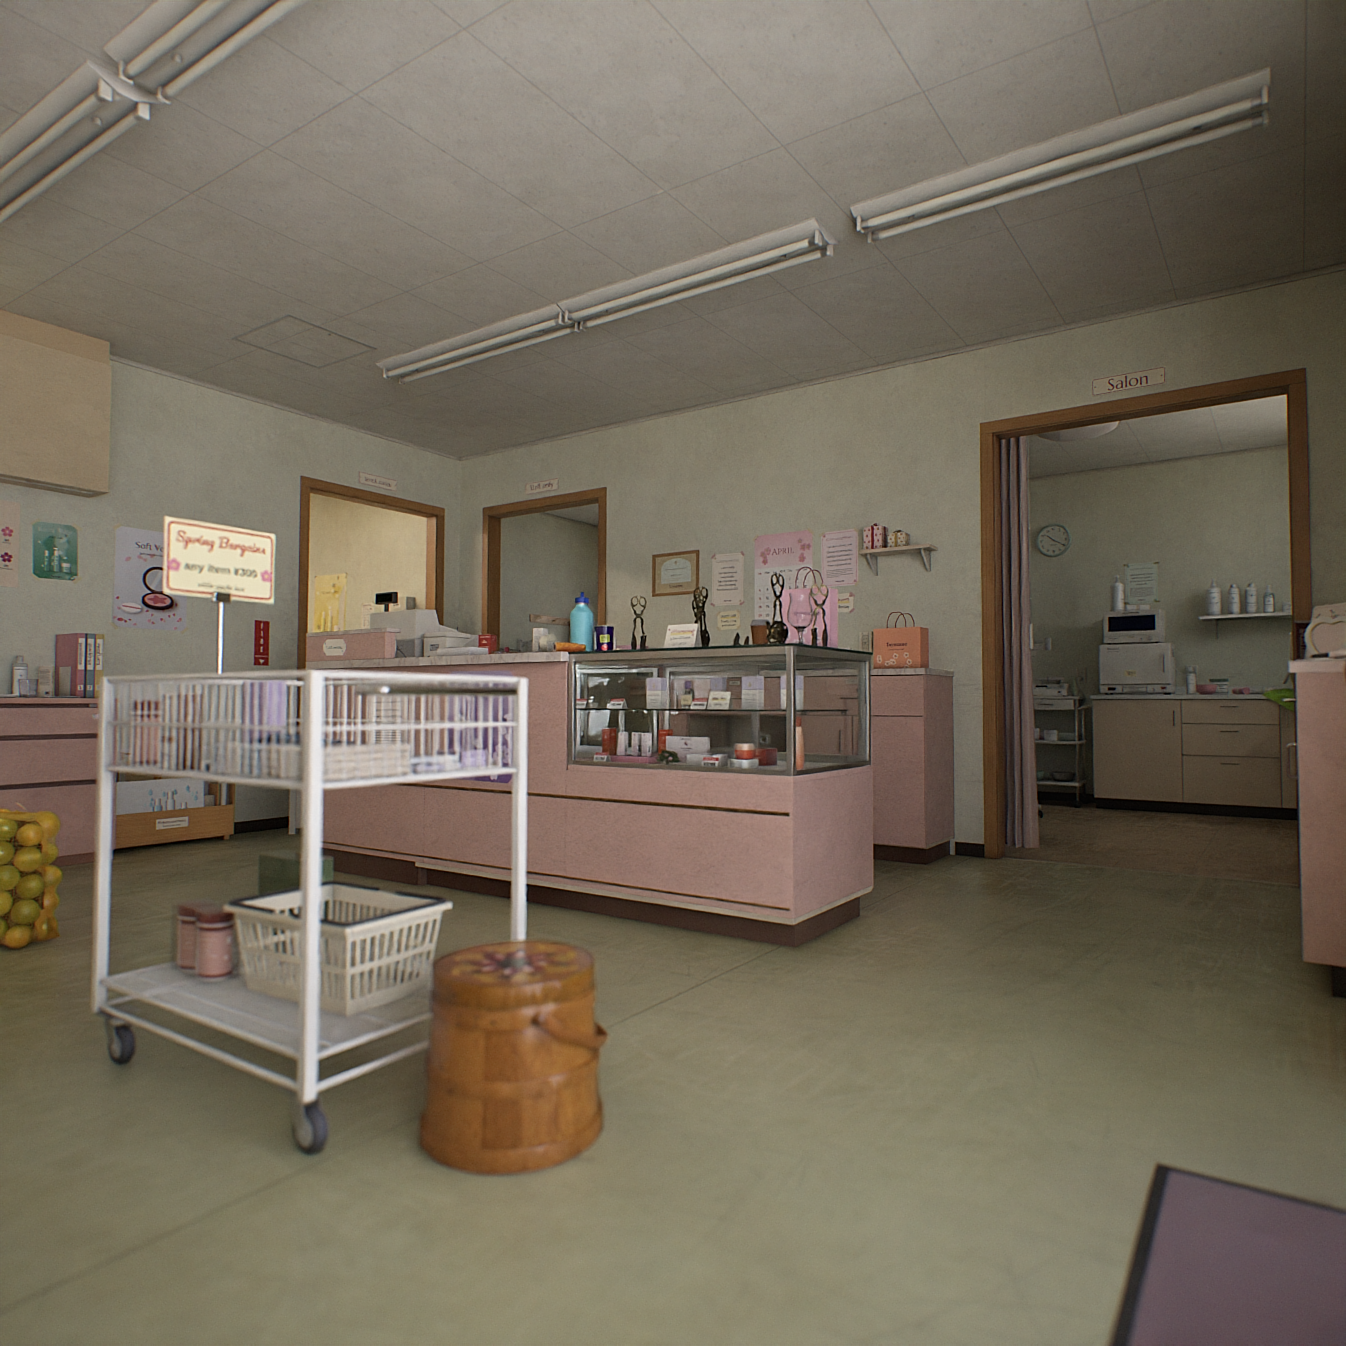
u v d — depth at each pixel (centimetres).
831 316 412.8
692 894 289.1
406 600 666.9
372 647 378.4
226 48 234.7
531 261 361.8
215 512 502.9
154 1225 128.0
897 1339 105.3
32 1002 222.7
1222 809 596.9
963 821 440.6
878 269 367.9
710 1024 208.3
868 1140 153.2
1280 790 573.6
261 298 395.4
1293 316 371.5
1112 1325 107.8
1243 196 314.5
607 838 309.6
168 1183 139.1
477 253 355.4
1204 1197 134.8
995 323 420.0
